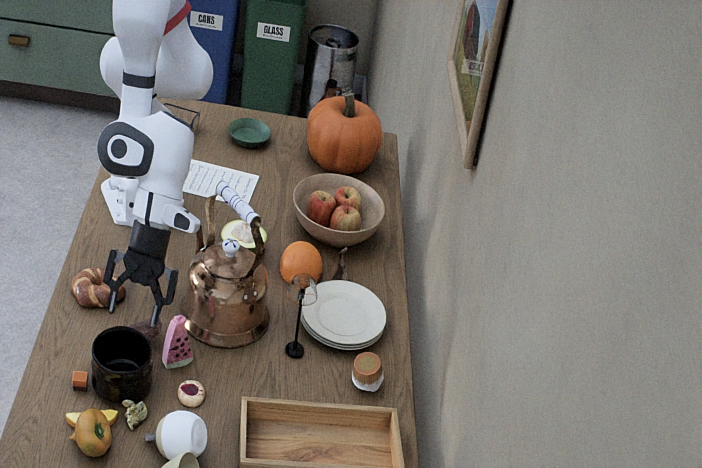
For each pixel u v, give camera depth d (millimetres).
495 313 1536
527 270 1375
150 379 1818
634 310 955
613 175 1061
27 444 1672
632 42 1043
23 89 4023
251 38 4033
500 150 1631
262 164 2528
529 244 1381
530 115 1456
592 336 1070
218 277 1934
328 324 2064
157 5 1733
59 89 4029
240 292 1936
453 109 2133
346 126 2494
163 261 1800
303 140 2662
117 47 2033
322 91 4190
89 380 1823
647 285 929
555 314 1218
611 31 1118
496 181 1635
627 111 1038
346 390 1945
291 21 4001
